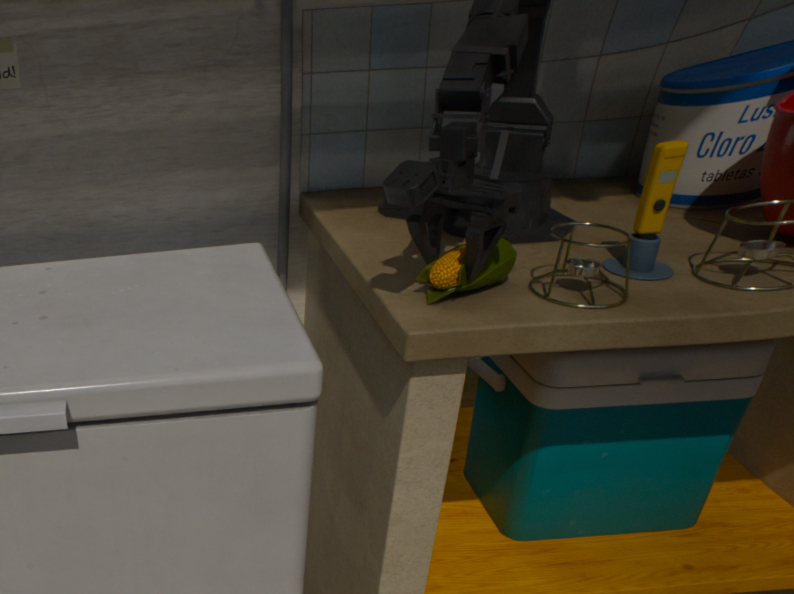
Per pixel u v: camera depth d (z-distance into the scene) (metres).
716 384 1.145
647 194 0.969
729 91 1.131
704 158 1.180
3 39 1.303
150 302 1.219
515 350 0.937
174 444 1.070
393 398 1.060
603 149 1.381
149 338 1.110
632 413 1.180
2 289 1.330
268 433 1.059
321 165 1.417
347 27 1.279
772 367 1.362
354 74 1.324
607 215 1.228
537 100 1.087
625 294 0.952
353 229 1.250
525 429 1.230
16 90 1.355
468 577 1.280
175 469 1.094
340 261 1.201
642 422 1.189
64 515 1.142
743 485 1.400
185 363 1.034
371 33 1.283
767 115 1.133
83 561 1.193
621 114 1.346
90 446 1.073
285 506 1.130
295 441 1.067
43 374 1.050
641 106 1.339
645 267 1.012
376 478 1.166
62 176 1.441
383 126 1.374
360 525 1.274
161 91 1.355
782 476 1.357
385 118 1.365
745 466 1.443
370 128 1.376
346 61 1.311
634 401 1.166
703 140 1.170
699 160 1.184
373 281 1.064
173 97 1.360
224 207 1.471
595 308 0.938
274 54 1.316
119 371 1.035
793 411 1.326
